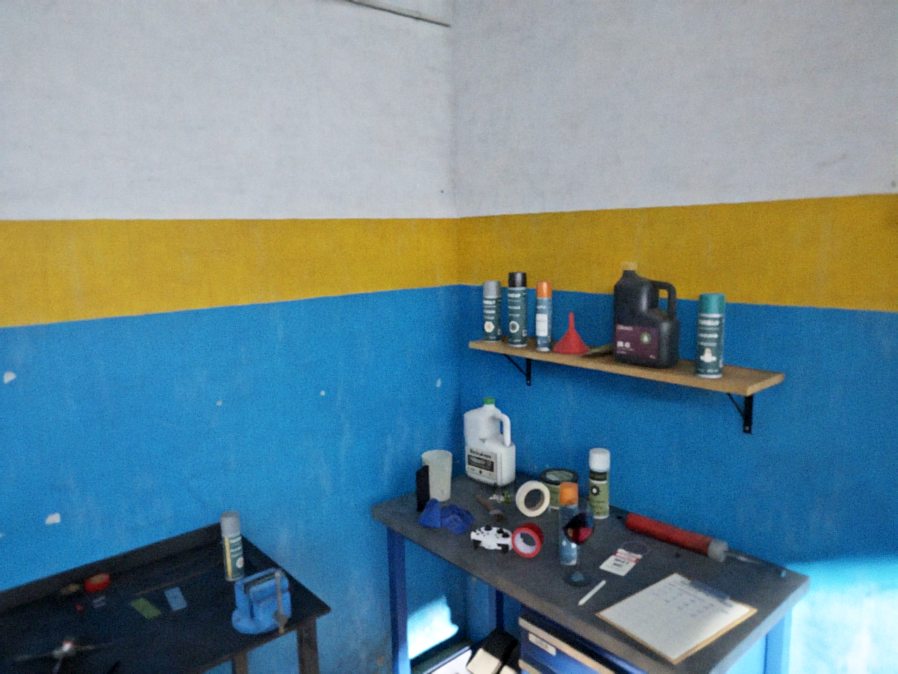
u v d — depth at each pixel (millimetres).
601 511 2063
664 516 2019
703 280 1824
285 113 2055
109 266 1765
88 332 1748
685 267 1860
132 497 1869
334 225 2215
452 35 2467
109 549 1842
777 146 1630
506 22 2255
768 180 1656
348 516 2384
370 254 2326
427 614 2707
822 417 1630
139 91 1768
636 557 1812
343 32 2160
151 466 1895
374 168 2299
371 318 2359
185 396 1940
